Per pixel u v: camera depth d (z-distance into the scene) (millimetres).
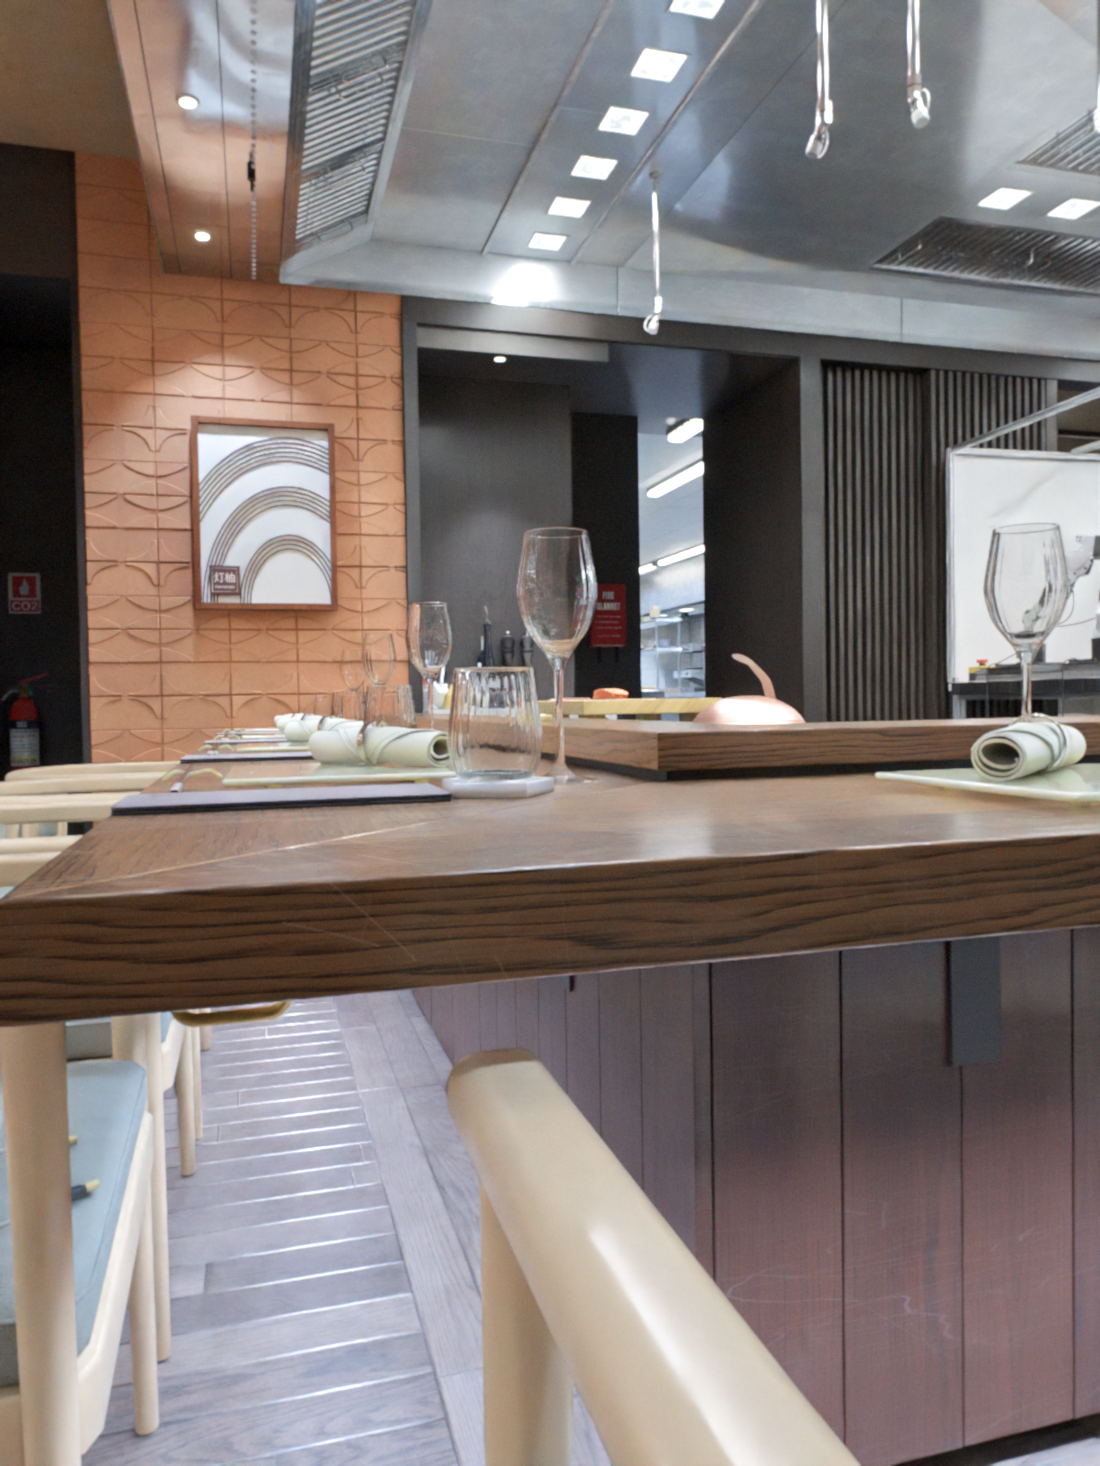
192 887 419
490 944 452
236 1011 618
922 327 3809
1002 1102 1094
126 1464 1142
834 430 3823
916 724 1019
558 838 551
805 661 3693
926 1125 1067
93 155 3033
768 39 2290
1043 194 2916
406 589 3318
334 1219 1679
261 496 3153
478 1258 1554
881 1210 1054
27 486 4644
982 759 730
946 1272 1077
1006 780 728
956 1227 1080
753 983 1009
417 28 2213
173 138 2359
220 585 3118
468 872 449
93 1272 732
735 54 2341
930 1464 1123
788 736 953
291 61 2084
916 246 3256
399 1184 1798
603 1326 268
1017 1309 1104
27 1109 644
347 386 3249
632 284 3491
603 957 467
